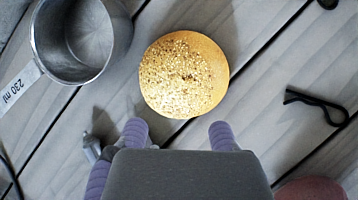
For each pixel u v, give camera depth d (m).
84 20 0.300
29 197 0.385
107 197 0.055
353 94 0.263
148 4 0.284
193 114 0.275
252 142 0.297
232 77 0.307
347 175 0.283
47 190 0.373
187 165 0.066
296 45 0.264
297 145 0.287
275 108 0.283
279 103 0.281
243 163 0.067
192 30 0.282
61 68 0.284
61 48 0.300
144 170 0.063
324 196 0.244
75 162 0.349
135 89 0.309
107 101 0.319
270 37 0.269
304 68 0.268
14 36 0.325
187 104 0.265
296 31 0.261
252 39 0.272
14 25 0.327
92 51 0.306
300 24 0.259
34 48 0.266
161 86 0.263
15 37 0.325
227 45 0.278
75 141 0.342
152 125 0.315
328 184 0.252
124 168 0.064
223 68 0.264
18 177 0.381
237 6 0.267
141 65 0.276
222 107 0.294
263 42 0.271
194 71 0.255
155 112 0.310
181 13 0.280
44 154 0.358
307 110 0.277
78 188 0.359
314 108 0.275
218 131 0.178
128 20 0.281
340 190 0.250
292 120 0.282
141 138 0.170
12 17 0.312
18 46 0.327
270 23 0.265
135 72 0.304
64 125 0.339
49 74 0.269
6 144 0.370
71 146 0.345
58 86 0.328
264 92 0.282
